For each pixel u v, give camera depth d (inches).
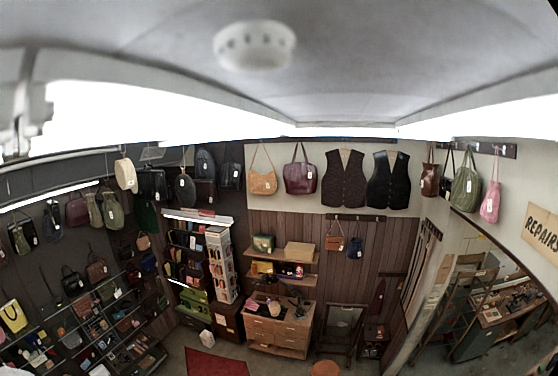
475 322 49.57
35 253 36.09
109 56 6.95
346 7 5.53
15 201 24.95
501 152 21.32
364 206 72.69
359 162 69.64
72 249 53.20
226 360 85.66
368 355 77.84
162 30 6.38
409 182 64.82
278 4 5.72
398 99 20.08
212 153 92.47
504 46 3.20
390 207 68.73
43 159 27.43
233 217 96.10
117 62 7.49
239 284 104.79
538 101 3.39
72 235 53.99
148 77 9.80
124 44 6.45
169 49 8.35
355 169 70.50
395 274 75.75
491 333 40.04
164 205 107.20
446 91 13.10
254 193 84.33
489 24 2.70
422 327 53.23
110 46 6.10
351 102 24.62
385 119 39.24
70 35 3.74
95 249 64.27
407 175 64.66
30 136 5.65
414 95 17.02
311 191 76.14
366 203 75.39
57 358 28.43
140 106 10.27
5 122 2.59
